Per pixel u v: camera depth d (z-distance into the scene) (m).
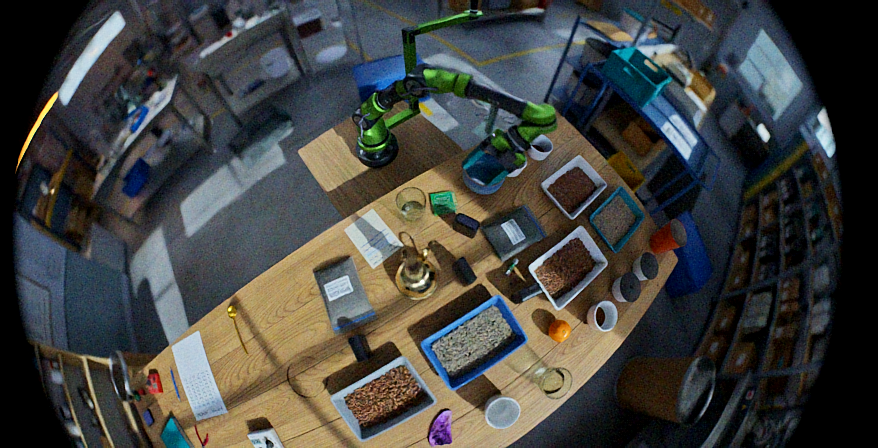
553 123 0.491
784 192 0.763
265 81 2.111
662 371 0.951
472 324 0.624
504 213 0.742
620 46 1.173
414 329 0.636
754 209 1.407
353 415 0.549
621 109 1.926
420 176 0.787
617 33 1.230
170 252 1.667
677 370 0.839
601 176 0.792
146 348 1.319
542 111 0.486
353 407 0.555
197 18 2.351
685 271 1.298
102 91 1.872
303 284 0.675
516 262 0.677
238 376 0.572
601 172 0.798
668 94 1.046
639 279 0.635
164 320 1.442
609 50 1.408
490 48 2.494
